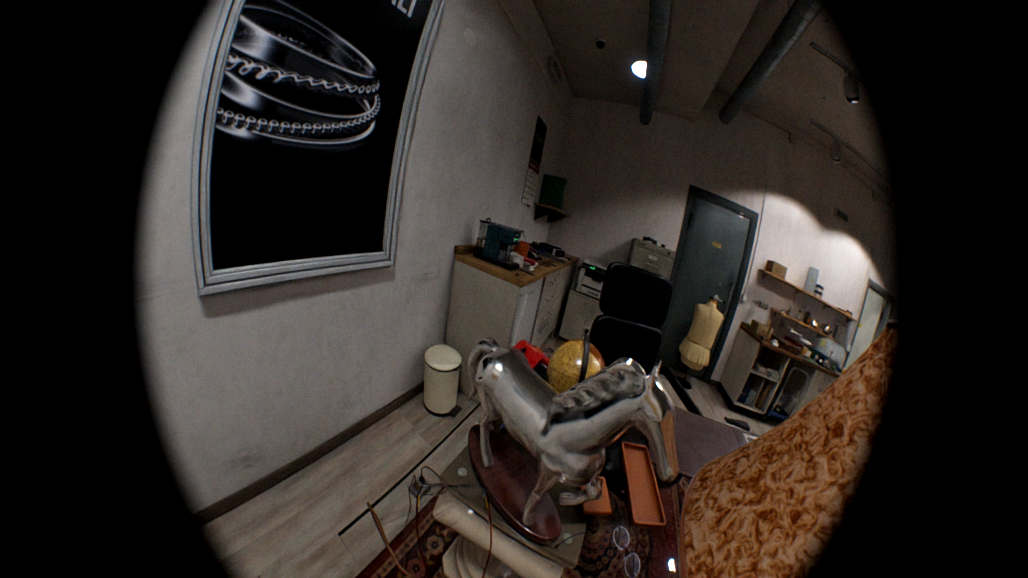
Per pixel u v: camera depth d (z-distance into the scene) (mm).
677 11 990
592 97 2754
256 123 369
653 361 1195
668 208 2547
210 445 284
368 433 1060
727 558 73
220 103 242
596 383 254
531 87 1836
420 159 1072
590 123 2863
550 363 533
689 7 902
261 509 400
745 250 2099
